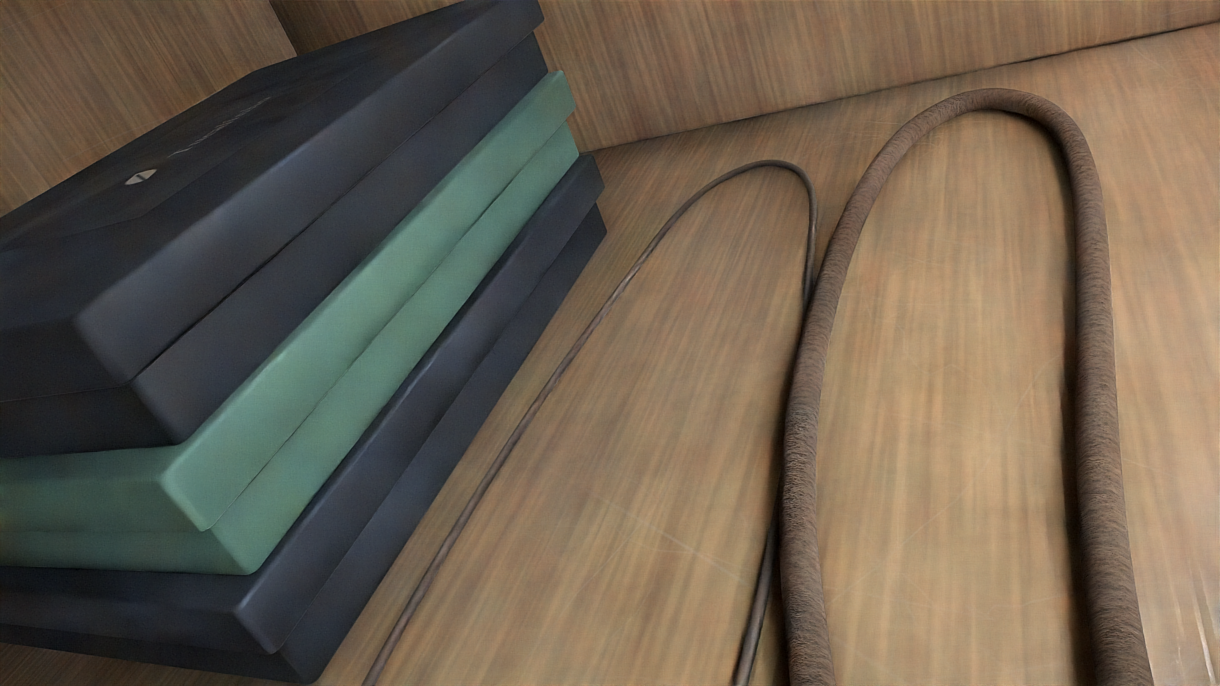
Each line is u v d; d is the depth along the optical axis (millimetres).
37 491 159
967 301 208
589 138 394
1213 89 253
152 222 165
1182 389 163
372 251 200
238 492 156
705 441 198
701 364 224
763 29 339
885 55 331
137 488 147
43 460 165
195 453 149
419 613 182
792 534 156
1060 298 197
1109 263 195
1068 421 166
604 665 155
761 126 352
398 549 200
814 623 140
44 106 304
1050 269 208
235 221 160
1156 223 208
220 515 152
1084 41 306
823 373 197
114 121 328
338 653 181
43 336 134
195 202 167
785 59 344
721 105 364
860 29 328
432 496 213
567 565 179
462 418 227
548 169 281
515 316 254
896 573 150
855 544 159
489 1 265
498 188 246
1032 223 227
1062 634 131
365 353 195
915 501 162
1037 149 259
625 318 258
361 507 186
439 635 175
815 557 152
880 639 141
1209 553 133
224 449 154
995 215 236
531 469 211
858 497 168
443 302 223
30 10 302
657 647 154
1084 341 173
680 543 174
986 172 258
